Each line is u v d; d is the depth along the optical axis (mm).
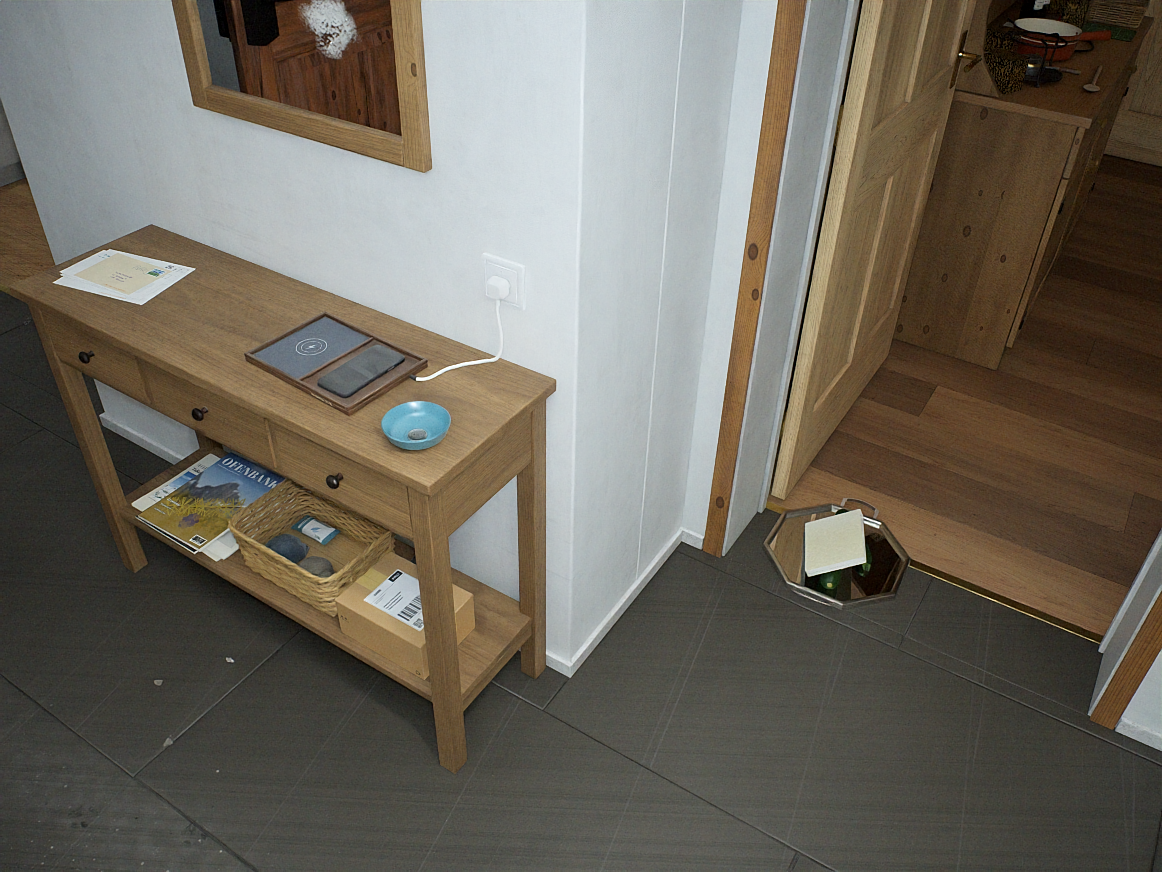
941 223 3068
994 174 2901
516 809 1912
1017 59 2769
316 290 1928
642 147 1604
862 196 2247
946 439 2911
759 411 2297
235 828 1862
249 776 1953
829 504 2634
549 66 1397
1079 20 3449
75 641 2215
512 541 2045
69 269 1973
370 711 2088
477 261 1679
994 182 2913
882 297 2917
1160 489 2748
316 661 2192
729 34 1738
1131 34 3410
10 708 2064
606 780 1969
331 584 1969
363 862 1815
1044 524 2618
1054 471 2801
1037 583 2440
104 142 2119
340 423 1581
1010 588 2424
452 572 2147
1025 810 1932
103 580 2370
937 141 2755
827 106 1942
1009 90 2818
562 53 1374
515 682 2159
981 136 2866
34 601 2309
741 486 2395
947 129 2910
